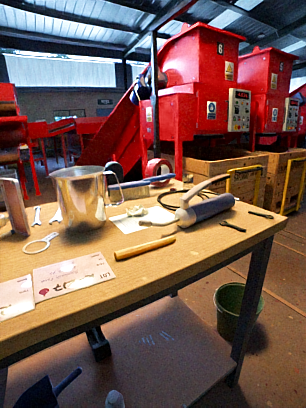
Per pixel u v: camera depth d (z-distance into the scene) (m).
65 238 0.551
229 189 1.829
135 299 0.383
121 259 0.460
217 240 0.522
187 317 1.102
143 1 6.766
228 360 0.862
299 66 13.267
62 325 0.317
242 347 0.809
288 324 1.229
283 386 0.924
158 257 0.464
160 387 0.773
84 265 0.437
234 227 0.570
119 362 0.872
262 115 2.310
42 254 0.479
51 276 0.401
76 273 0.412
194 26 1.617
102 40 9.016
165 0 6.796
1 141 4.538
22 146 3.135
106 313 0.357
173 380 0.796
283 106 2.425
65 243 0.526
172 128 1.815
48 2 6.392
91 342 0.917
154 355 0.902
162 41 9.683
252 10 7.688
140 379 0.803
